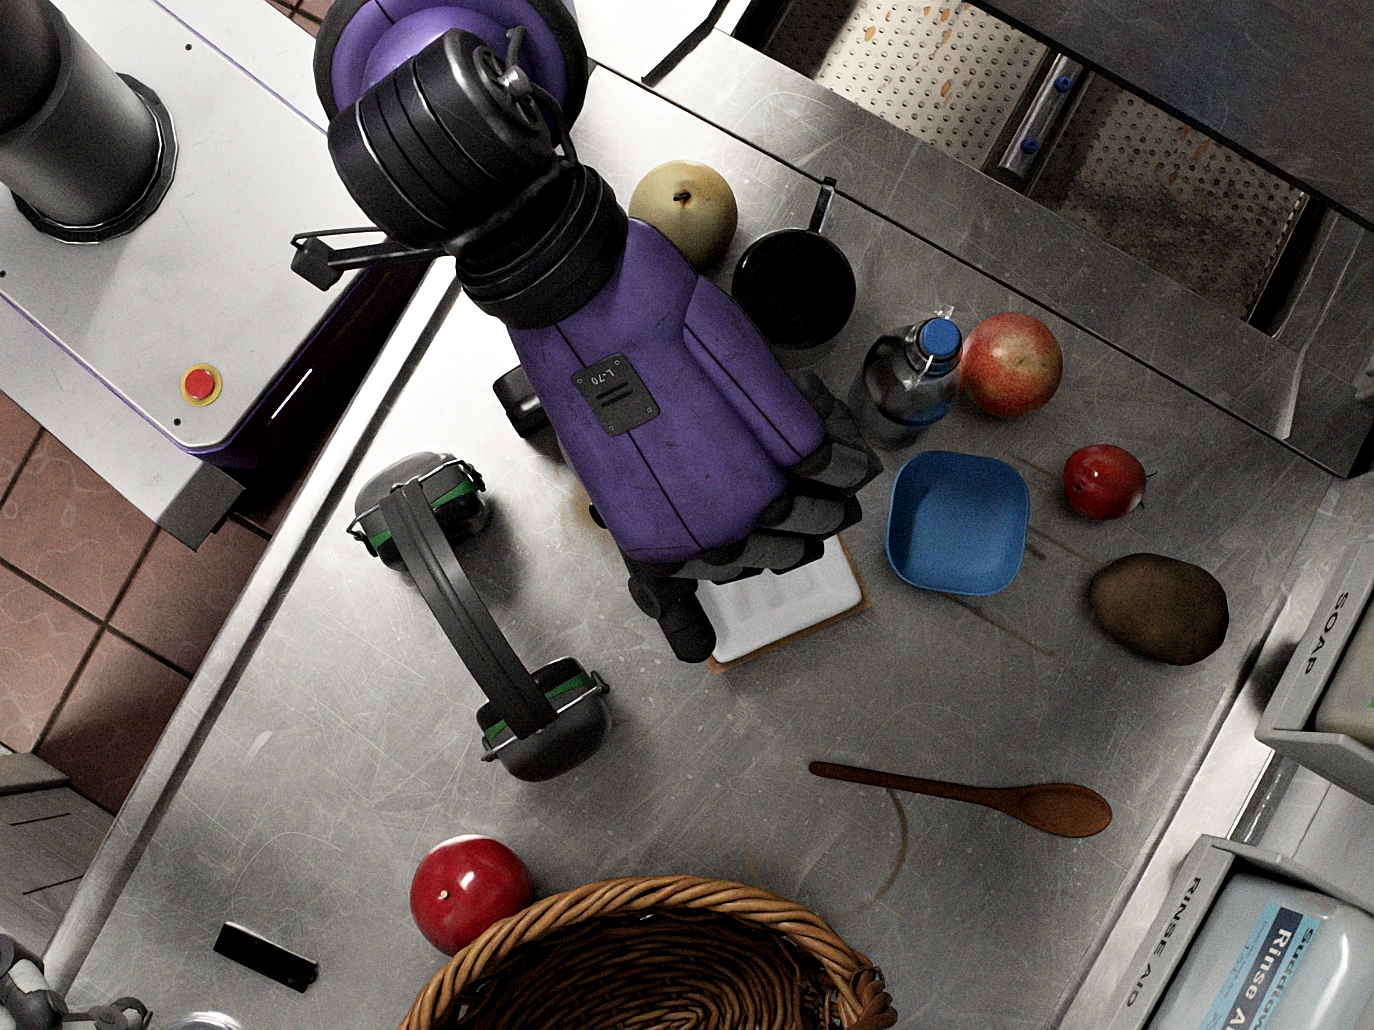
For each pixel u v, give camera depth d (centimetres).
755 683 133.3
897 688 133.2
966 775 132.5
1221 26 81.2
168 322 199.6
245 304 199.7
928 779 132.5
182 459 208.9
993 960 131.0
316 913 131.8
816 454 95.7
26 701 223.2
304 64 213.7
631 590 107.7
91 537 225.3
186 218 200.8
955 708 133.0
